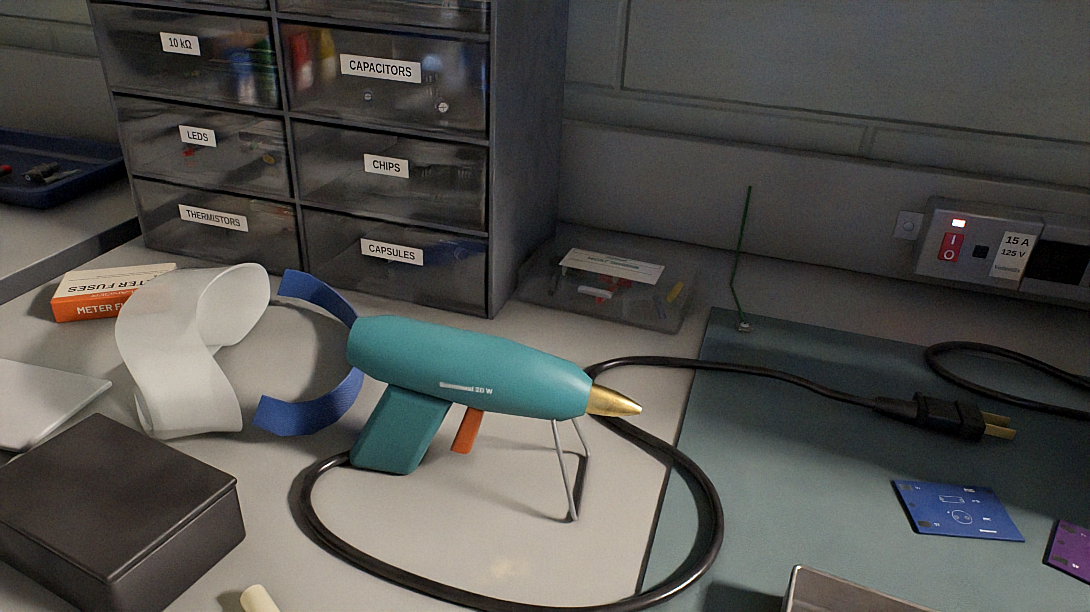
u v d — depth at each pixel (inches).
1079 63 20.22
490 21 16.47
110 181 27.48
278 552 12.97
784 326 20.44
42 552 11.37
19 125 32.25
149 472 12.55
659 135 23.92
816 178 22.85
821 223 23.43
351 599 12.19
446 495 14.35
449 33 16.86
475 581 12.62
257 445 15.36
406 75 17.56
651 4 22.91
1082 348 20.27
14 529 11.57
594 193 25.36
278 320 19.69
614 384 17.82
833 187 22.81
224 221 21.42
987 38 20.61
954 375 18.30
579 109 25.15
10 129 29.89
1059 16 19.88
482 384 13.14
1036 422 17.12
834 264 23.91
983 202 21.69
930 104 21.80
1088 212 20.96
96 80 29.80
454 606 12.16
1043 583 13.02
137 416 16.00
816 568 13.09
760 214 23.91
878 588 12.77
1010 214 20.87
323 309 20.29
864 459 15.71
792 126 23.27
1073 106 20.72
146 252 22.81
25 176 26.69
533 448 15.66
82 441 13.15
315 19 17.73
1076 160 21.30
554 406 13.20
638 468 15.27
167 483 12.34
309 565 12.75
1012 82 20.91
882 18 21.17
